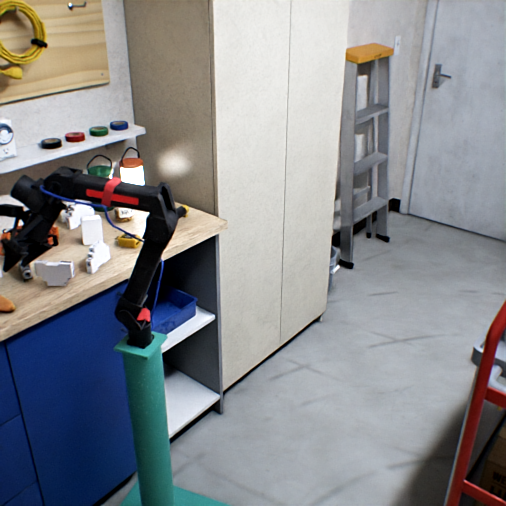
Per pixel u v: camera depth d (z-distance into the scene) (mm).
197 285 2172
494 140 3645
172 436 2244
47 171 1925
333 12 2214
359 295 3231
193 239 1848
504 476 1686
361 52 3092
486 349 1146
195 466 2152
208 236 1903
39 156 1742
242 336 2403
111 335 1723
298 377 2605
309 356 2741
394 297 3215
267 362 2699
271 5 1921
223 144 1942
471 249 3741
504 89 3498
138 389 1528
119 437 1894
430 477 2114
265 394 2504
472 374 2632
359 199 3831
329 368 2663
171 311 2178
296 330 2770
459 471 1301
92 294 1583
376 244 3796
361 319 3020
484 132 3667
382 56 3202
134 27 1963
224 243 2113
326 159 2506
